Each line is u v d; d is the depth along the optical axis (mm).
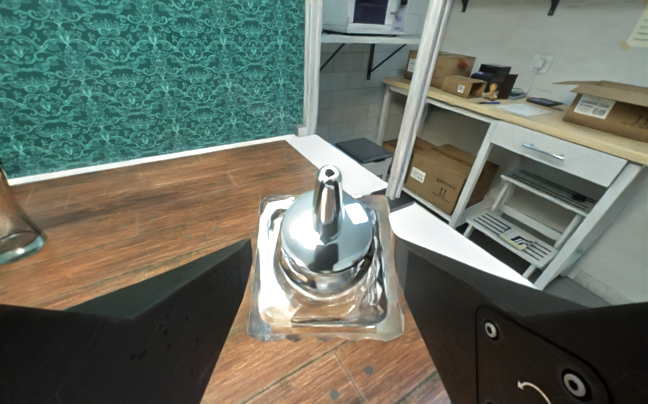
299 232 72
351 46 1498
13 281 324
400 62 1733
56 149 518
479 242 1753
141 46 506
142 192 491
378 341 290
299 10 616
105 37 475
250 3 560
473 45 1676
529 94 1493
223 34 563
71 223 413
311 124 762
